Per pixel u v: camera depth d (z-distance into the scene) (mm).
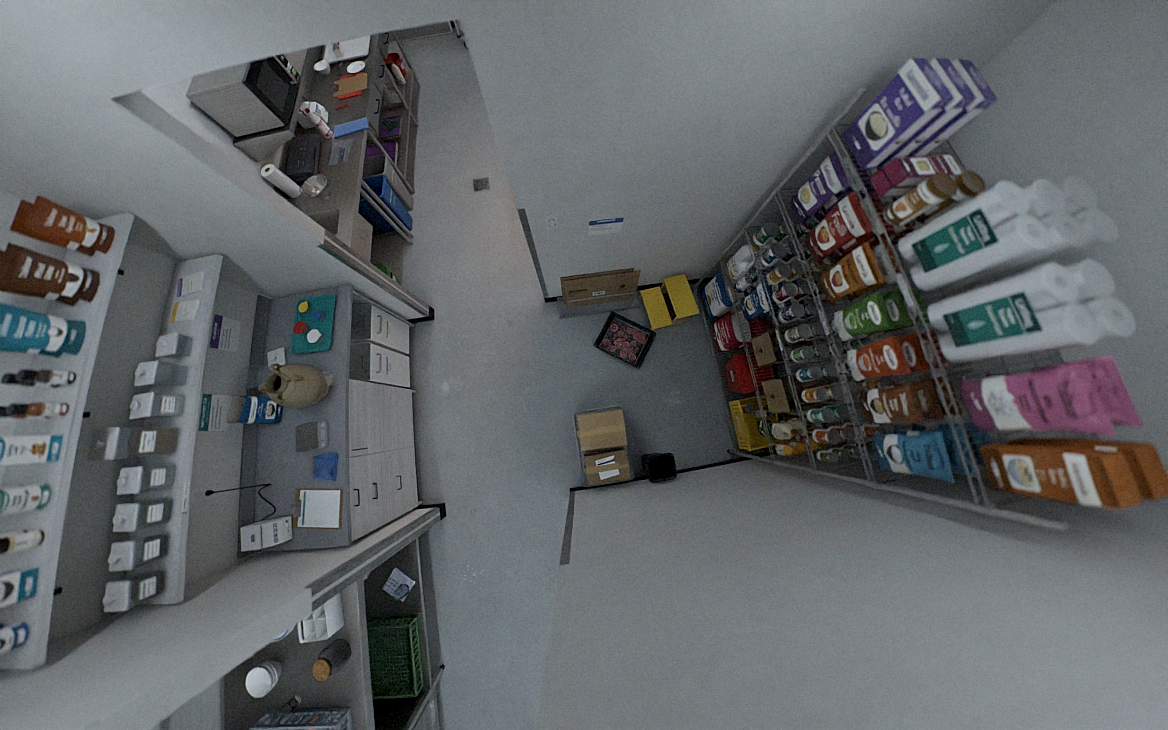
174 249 1238
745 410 2239
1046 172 820
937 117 798
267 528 1382
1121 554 546
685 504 1576
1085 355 799
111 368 1035
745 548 996
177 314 1221
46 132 683
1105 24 641
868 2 723
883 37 815
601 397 2541
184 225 1122
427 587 2199
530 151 1139
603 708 497
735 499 1503
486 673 2054
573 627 739
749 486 1665
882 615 577
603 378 2578
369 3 619
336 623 1328
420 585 1998
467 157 3142
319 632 1286
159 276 1229
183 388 1149
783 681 485
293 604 994
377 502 1798
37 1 469
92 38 544
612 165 1272
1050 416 617
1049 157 807
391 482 1978
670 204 1592
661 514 1491
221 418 1430
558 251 1923
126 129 736
